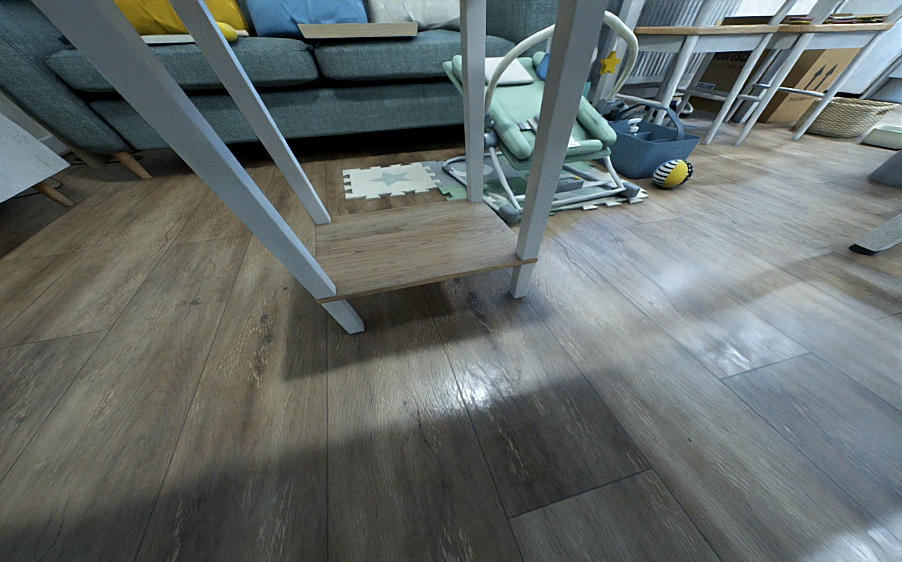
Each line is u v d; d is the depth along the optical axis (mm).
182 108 203
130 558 305
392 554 305
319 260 486
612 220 814
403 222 577
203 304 587
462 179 983
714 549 304
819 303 566
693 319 540
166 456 378
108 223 841
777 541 308
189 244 752
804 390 433
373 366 474
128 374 469
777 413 409
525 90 861
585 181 997
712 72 1701
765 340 502
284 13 1004
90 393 445
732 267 652
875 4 1774
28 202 953
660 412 412
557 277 634
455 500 339
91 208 914
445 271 460
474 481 352
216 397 438
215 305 584
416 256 491
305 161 1211
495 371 464
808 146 1267
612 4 1549
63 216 877
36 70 770
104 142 925
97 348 509
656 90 2063
